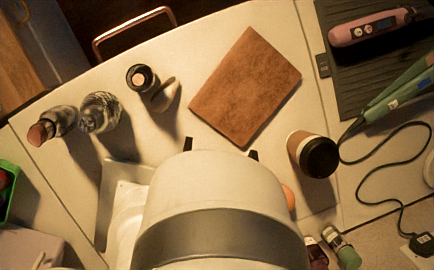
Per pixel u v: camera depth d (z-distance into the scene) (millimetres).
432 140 509
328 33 380
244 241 93
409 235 531
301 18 383
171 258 94
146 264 100
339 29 362
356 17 377
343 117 474
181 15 944
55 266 522
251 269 87
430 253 476
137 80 338
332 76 434
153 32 971
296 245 104
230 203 102
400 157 528
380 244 572
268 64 414
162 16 941
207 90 431
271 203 129
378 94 451
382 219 622
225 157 138
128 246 400
